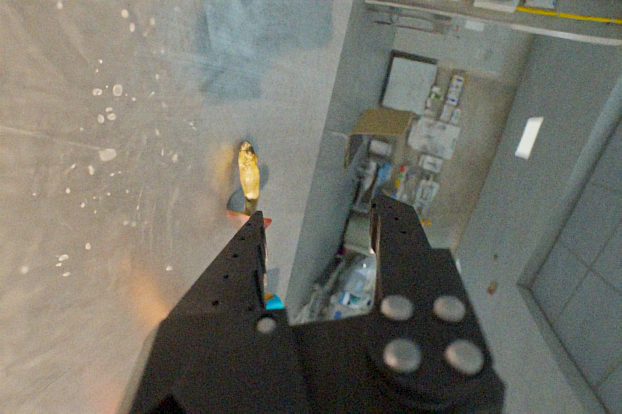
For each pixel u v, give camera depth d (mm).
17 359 96
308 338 53
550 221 2362
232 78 167
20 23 70
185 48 127
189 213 172
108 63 97
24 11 70
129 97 110
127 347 150
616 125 2004
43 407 111
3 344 90
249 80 184
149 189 136
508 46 4054
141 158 126
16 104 75
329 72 306
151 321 165
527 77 4132
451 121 5007
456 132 5132
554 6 2052
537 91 3548
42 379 107
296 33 216
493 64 4210
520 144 3708
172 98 132
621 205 1731
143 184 132
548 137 2859
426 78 4723
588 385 1516
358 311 6734
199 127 156
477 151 5060
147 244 146
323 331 55
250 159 194
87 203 107
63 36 80
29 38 73
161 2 107
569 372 1590
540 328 1978
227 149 187
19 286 90
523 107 3981
